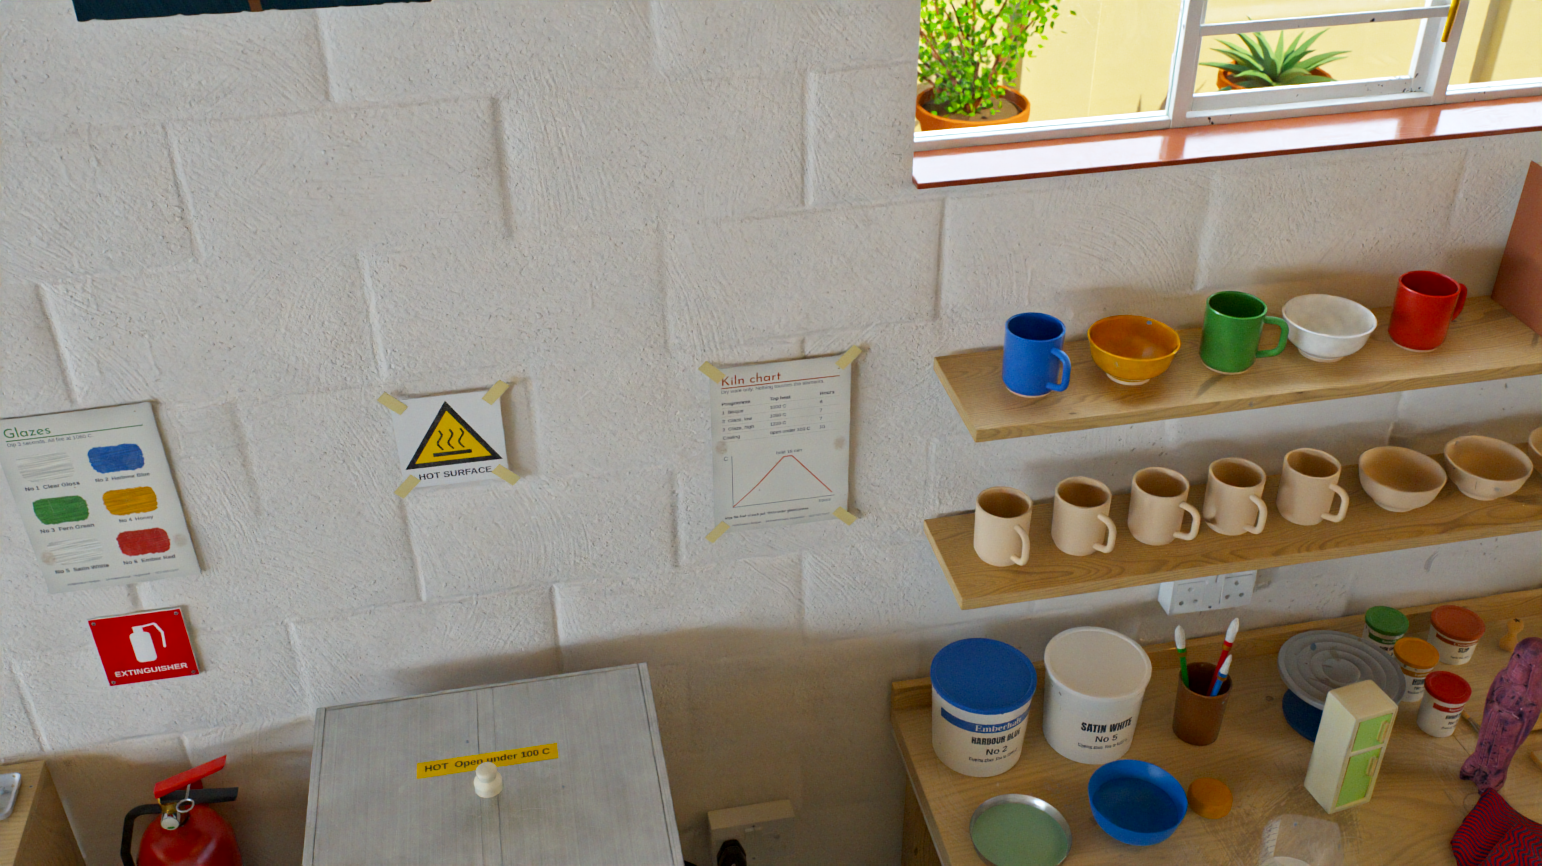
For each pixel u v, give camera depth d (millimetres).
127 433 1969
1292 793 2317
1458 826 2255
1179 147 2070
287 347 1954
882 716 2535
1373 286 2234
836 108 1913
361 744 2105
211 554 2106
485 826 1973
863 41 1872
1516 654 2185
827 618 2394
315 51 1755
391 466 2083
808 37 1856
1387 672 2396
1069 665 2344
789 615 2374
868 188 1985
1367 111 2173
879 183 1984
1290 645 2455
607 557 2241
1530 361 2098
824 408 2151
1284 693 2506
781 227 1992
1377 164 2116
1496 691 2229
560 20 1786
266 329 1934
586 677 2215
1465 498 2321
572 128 1861
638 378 2079
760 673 2429
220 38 1723
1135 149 2066
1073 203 2058
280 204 1843
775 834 2578
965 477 2286
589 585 2265
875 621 2416
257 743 2307
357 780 2047
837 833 2677
